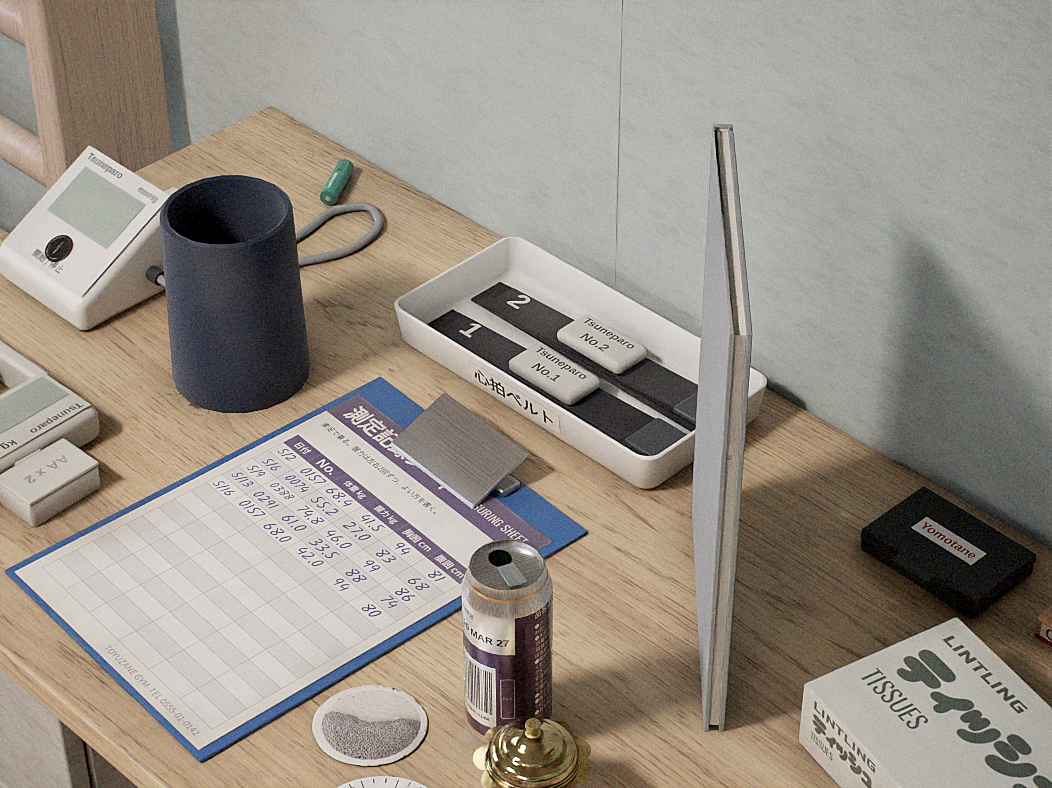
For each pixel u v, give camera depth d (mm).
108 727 1435
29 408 1630
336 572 1538
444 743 1423
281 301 1639
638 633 1497
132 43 2030
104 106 2039
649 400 1672
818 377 1657
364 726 1427
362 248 1835
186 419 1669
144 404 1683
